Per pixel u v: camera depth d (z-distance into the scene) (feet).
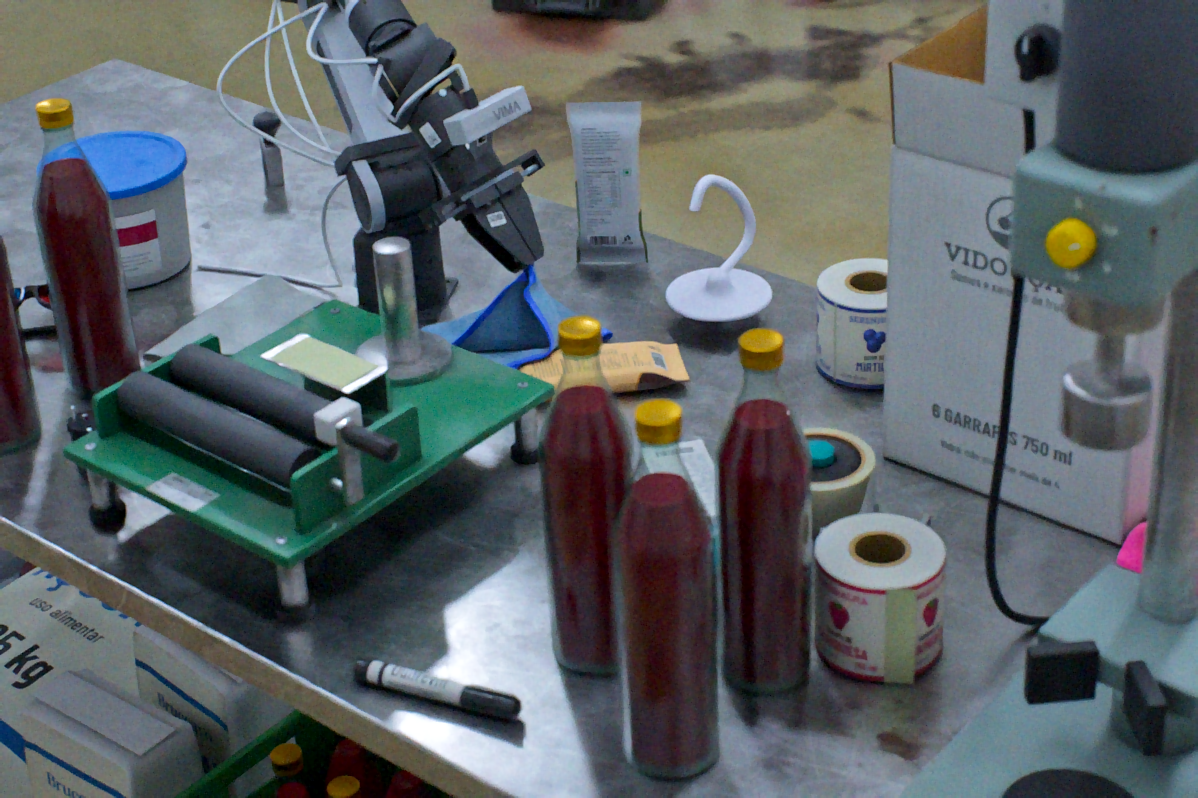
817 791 5.031
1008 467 5.966
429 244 7.062
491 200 6.618
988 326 5.808
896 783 5.043
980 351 5.861
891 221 5.874
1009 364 4.873
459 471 6.303
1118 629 4.859
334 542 6.013
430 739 5.256
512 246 6.621
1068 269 3.984
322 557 5.952
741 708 5.304
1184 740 4.996
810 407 6.527
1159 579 4.823
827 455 5.919
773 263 13.522
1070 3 3.831
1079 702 5.180
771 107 15.666
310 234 7.722
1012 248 4.051
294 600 5.671
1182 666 4.736
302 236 7.711
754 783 5.064
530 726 5.281
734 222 14.053
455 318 7.122
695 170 14.781
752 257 13.607
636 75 16.314
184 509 5.763
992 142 5.535
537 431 6.307
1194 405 4.582
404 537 6.018
